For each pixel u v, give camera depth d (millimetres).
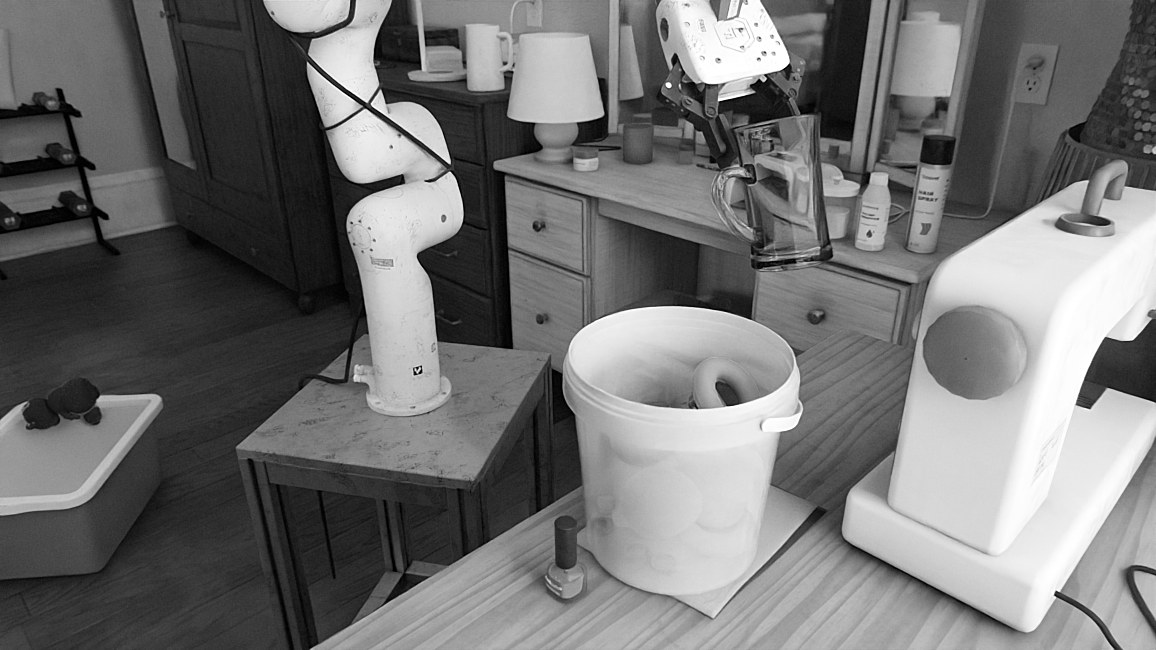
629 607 663
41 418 1854
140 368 2625
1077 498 691
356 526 1891
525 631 639
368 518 1917
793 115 723
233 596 1683
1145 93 1015
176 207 3637
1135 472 836
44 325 2936
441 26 2845
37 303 3124
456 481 1001
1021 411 571
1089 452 756
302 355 2710
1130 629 640
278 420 1125
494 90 2076
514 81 1951
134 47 3716
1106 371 1072
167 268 3476
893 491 671
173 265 3511
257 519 1111
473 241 2247
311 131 2792
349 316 3005
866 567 706
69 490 1684
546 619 651
